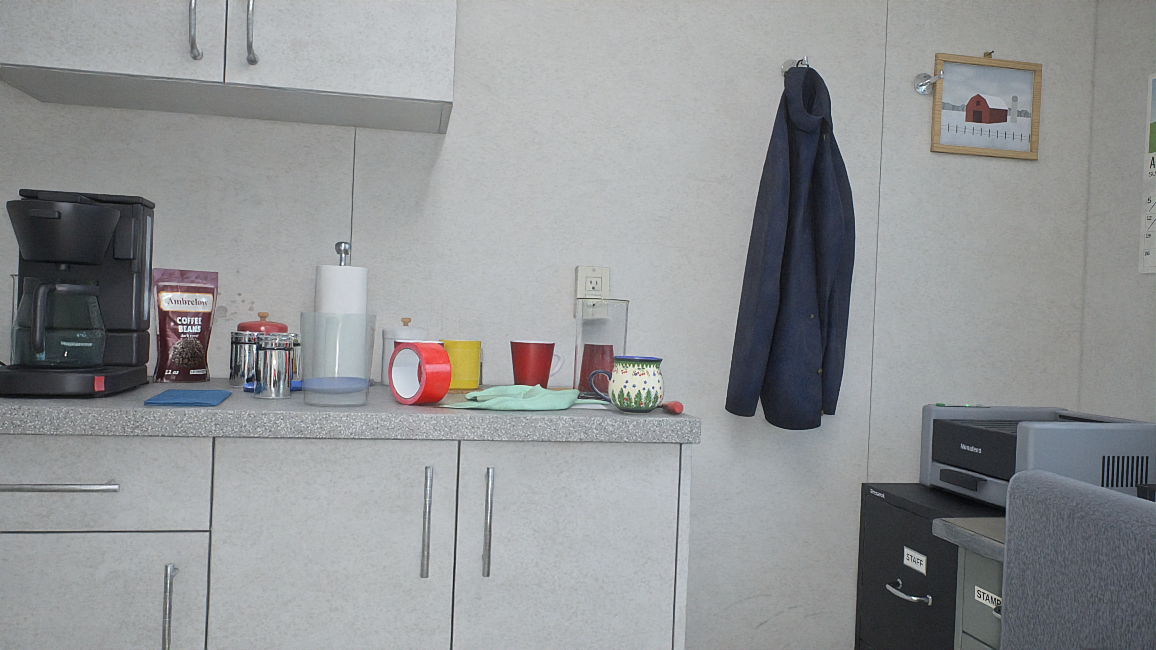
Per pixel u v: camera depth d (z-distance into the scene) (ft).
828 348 6.707
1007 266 7.297
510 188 6.503
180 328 5.567
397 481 4.568
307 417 4.351
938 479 6.471
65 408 4.143
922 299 7.154
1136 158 6.952
